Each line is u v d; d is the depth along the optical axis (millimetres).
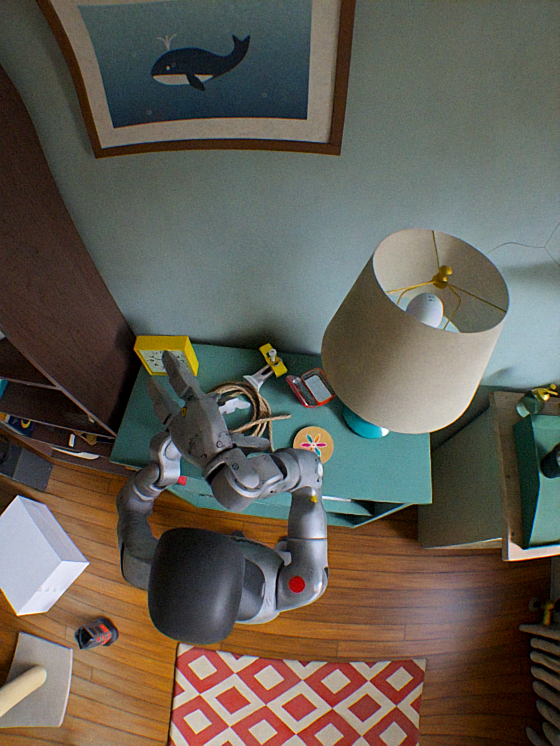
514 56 279
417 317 490
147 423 830
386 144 453
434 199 521
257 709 1096
